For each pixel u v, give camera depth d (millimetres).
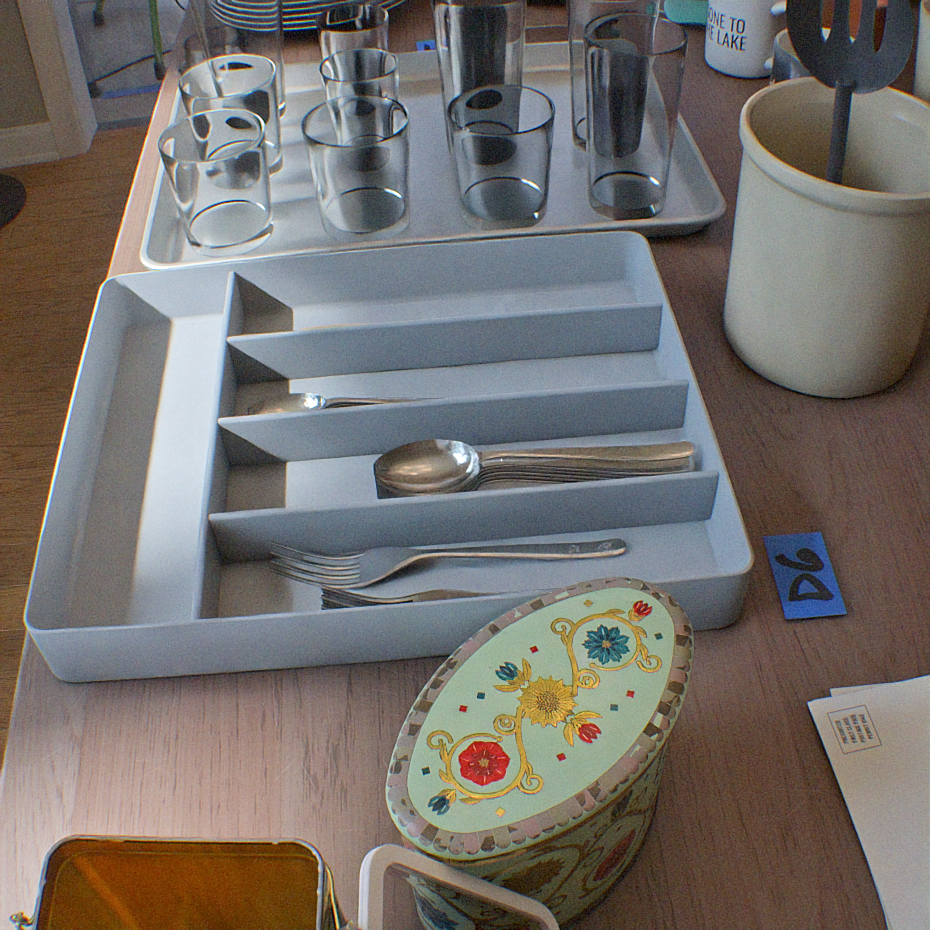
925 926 469
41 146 2424
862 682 569
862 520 647
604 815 414
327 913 355
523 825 389
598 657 437
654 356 747
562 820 390
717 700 566
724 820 519
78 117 2395
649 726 415
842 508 654
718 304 791
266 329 780
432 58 1038
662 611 451
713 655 586
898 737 540
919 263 640
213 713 570
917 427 699
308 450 683
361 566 626
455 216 875
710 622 590
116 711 572
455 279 788
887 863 493
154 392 738
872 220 610
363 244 812
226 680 585
